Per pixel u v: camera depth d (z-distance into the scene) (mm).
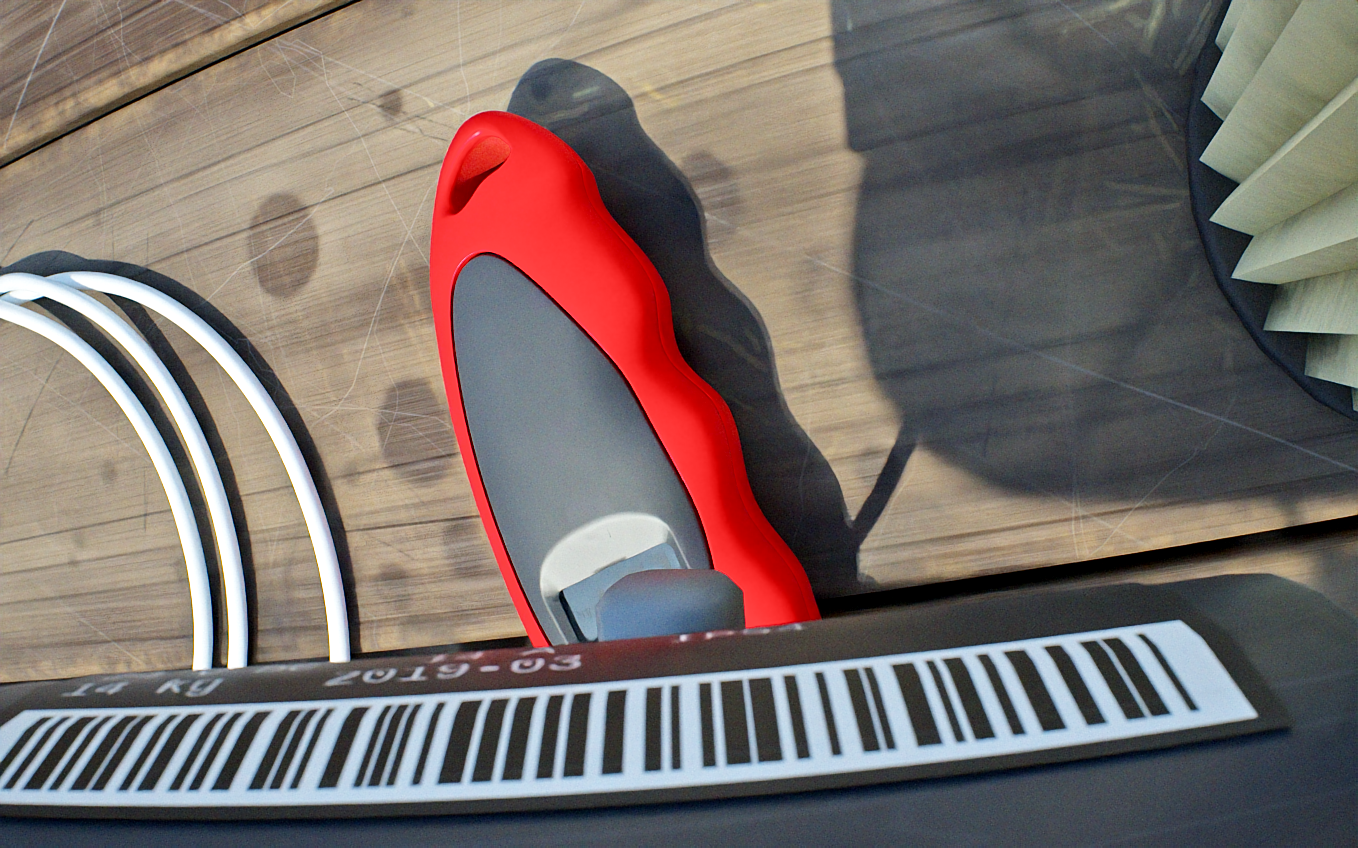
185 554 263
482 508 207
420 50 237
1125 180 192
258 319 257
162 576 275
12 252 287
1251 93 122
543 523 199
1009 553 204
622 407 194
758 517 204
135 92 271
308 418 254
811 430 215
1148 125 189
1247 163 158
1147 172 190
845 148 208
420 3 236
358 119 244
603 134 224
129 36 266
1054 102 195
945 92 201
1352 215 97
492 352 200
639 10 219
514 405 199
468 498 241
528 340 197
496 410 200
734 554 193
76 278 270
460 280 203
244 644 261
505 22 230
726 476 198
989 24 197
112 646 284
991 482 204
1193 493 192
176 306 259
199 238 262
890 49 204
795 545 218
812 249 212
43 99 279
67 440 283
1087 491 198
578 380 195
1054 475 200
